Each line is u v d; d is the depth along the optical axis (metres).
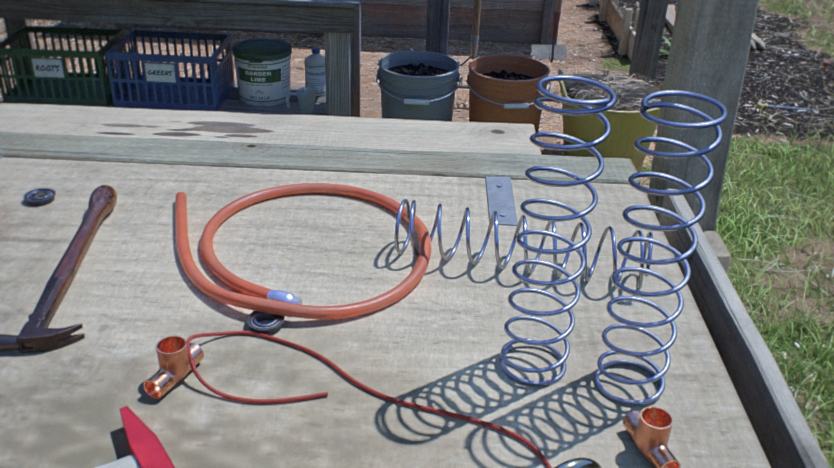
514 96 3.035
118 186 0.989
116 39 3.286
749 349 0.810
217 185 1.000
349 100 3.087
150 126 1.235
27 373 0.691
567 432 0.653
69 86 3.174
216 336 0.744
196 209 0.946
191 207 0.950
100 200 0.907
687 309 0.807
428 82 3.020
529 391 0.694
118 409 0.658
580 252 0.675
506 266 0.864
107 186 0.930
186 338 0.740
